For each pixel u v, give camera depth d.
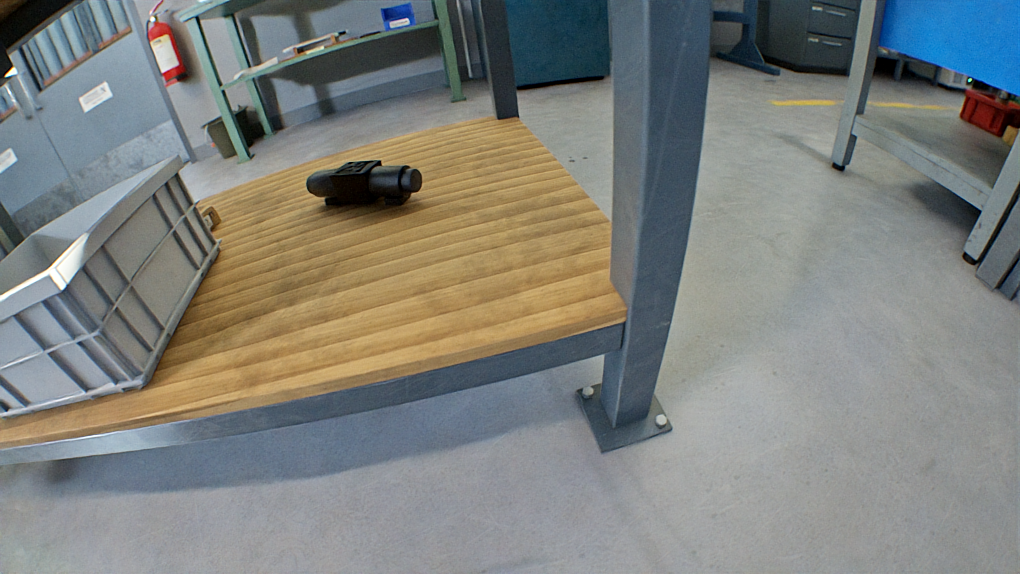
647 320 0.350
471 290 0.385
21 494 0.414
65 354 0.278
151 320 0.362
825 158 1.017
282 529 0.415
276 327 0.380
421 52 2.115
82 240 0.260
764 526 0.352
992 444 0.311
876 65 2.590
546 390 0.544
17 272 0.363
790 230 0.749
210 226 0.609
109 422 0.297
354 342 0.350
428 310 0.371
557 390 0.541
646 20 0.186
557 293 0.366
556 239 0.432
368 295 0.400
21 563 0.312
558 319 0.341
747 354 0.535
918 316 0.514
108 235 0.298
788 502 0.365
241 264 0.495
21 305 0.219
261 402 0.321
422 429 0.519
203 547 0.389
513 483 0.447
